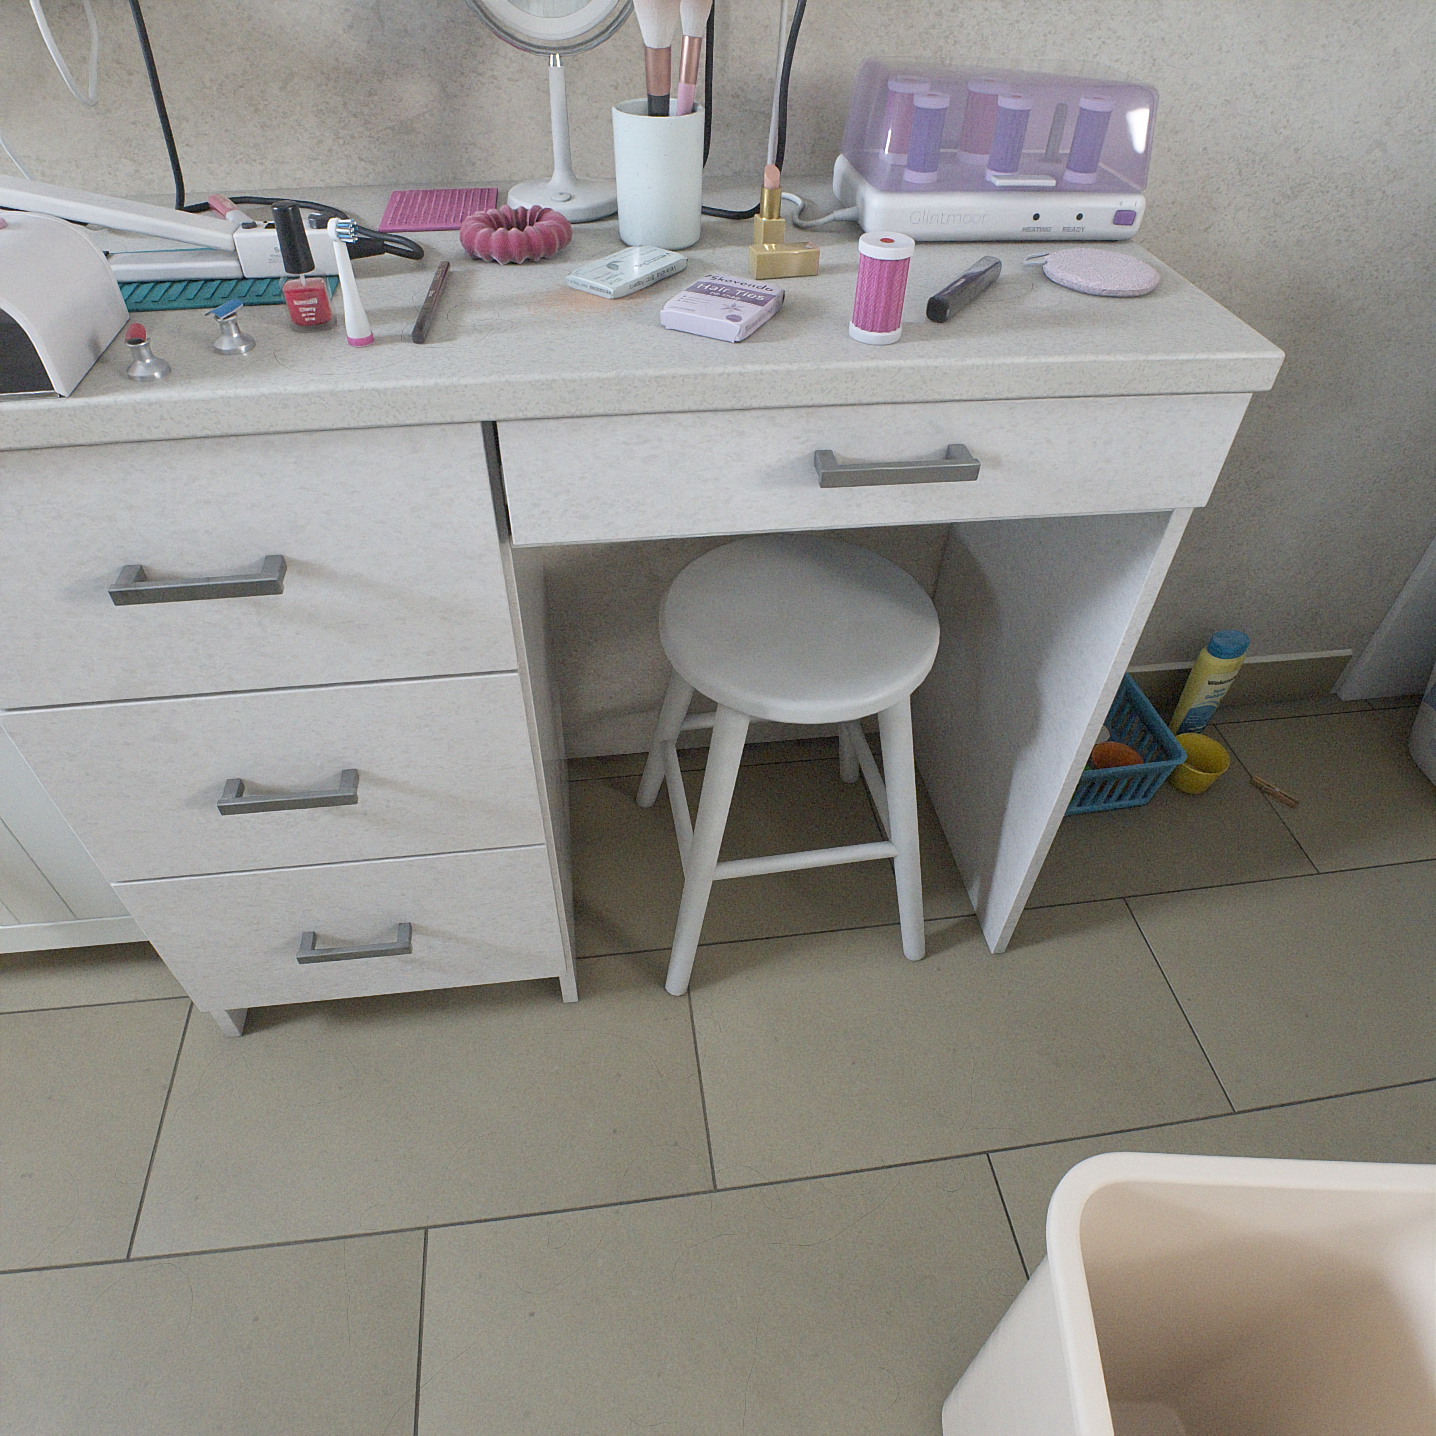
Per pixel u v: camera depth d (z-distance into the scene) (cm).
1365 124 95.6
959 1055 111.7
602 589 124.0
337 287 68.5
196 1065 108.4
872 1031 113.7
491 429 63.5
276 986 101.5
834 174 83.9
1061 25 86.2
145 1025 111.8
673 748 124.3
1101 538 87.4
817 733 148.5
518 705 78.3
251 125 83.1
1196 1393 81.9
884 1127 105.4
